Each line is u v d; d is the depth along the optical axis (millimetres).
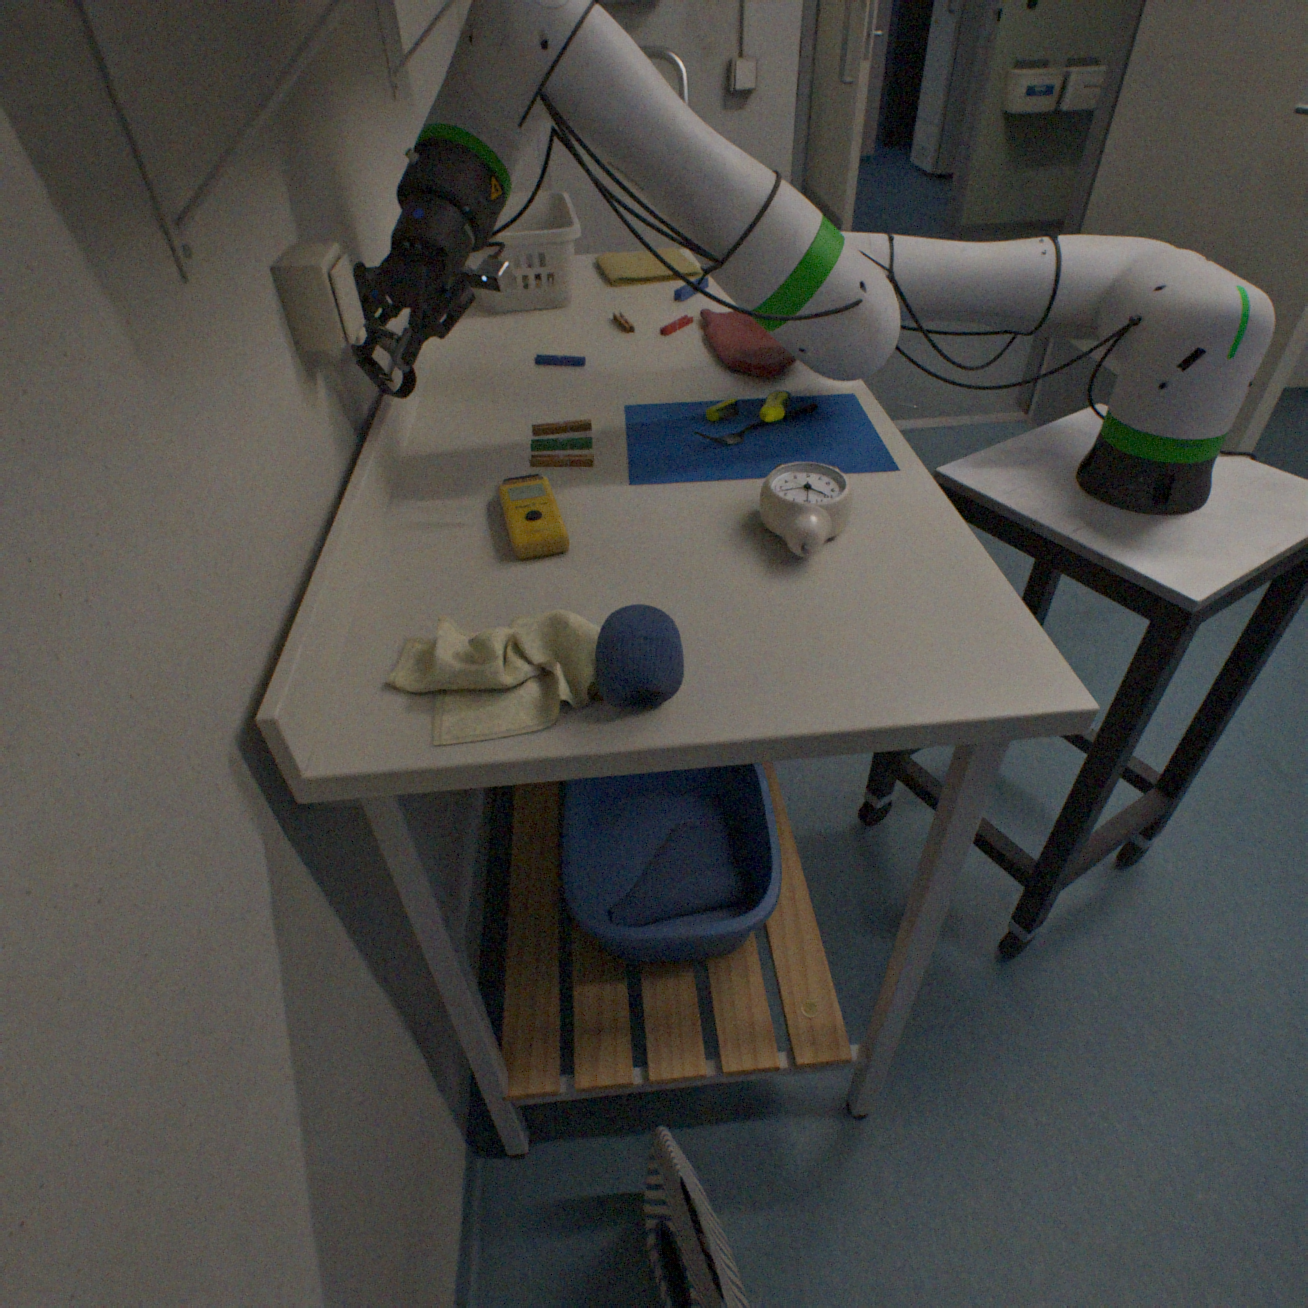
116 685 425
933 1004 1320
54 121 412
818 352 905
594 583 747
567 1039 1293
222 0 630
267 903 579
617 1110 1211
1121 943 1391
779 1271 1058
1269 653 1167
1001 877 1496
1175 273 931
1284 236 1799
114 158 463
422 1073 939
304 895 645
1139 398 953
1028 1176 1132
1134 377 952
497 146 831
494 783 599
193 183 557
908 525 807
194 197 509
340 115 928
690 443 954
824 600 718
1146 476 987
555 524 781
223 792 528
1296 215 1765
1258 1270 1045
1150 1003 1311
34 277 387
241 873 544
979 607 704
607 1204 1120
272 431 657
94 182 442
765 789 1224
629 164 803
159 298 500
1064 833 1159
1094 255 1014
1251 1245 1065
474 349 1207
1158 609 911
